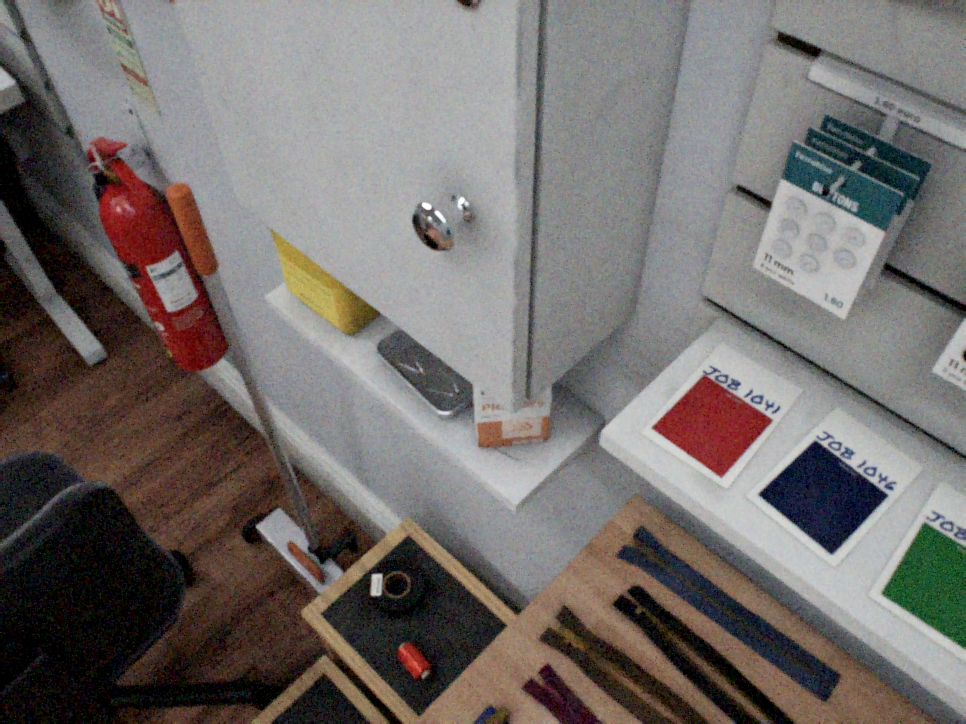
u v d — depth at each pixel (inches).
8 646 33.21
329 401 59.04
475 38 16.55
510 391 24.52
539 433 32.19
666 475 20.91
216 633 66.41
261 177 28.40
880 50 16.31
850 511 20.11
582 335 25.76
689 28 20.02
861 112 17.37
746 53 19.32
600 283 24.60
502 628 50.28
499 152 18.18
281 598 68.17
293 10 20.72
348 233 26.08
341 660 57.81
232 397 77.68
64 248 93.94
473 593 51.72
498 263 20.87
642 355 29.24
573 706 28.41
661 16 18.89
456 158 19.48
